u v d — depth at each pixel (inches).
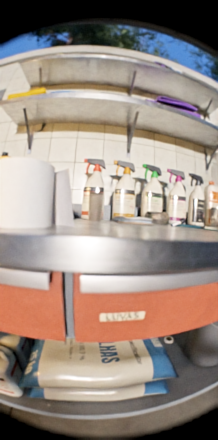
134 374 13.99
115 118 27.99
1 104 18.51
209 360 18.25
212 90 22.12
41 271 7.03
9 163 7.23
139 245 6.64
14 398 11.03
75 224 13.07
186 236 8.40
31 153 30.12
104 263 6.56
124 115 26.56
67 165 31.28
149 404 12.92
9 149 29.36
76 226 11.11
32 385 11.53
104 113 26.30
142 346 18.54
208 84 31.30
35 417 11.08
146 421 12.12
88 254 6.45
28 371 12.86
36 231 7.02
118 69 23.51
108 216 29.42
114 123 30.09
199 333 21.32
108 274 7.41
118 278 7.18
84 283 7.04
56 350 16.76
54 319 8.28
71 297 8.98
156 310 8.90
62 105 23.19
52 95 19.54
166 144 32.96
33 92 19.88
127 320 8.76
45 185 8.73
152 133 32.38
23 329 8.15
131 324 8.82
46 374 12.77
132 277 7.27
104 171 32.19
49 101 21.47
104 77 26.67
